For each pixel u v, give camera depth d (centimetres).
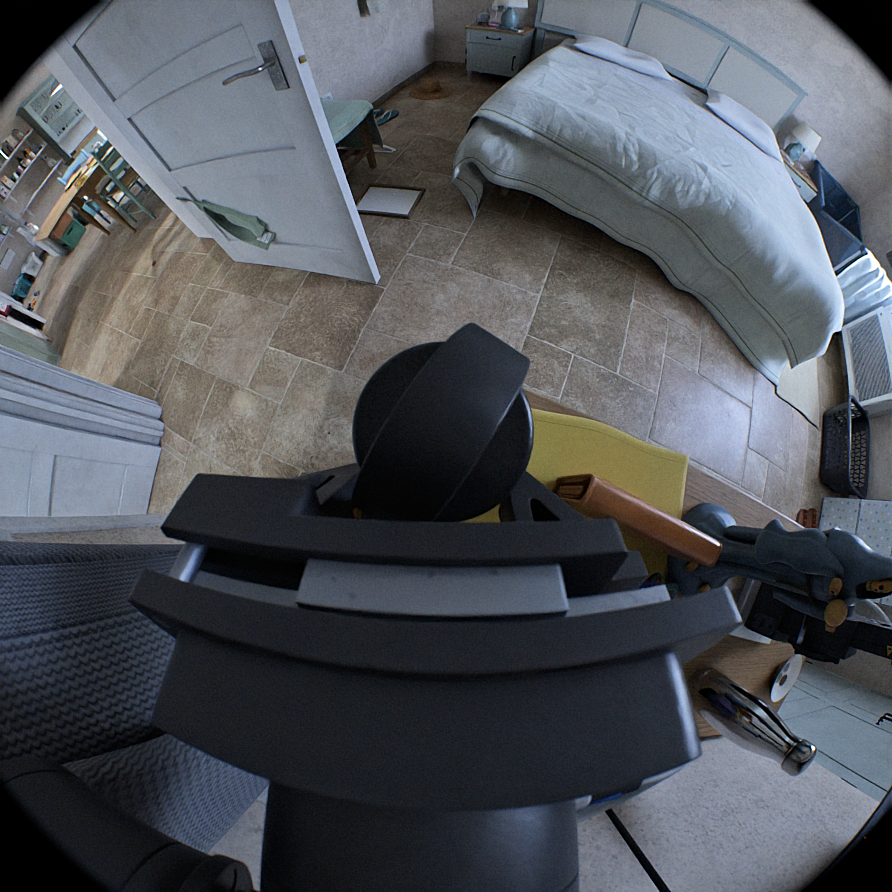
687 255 105.8
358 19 71.9
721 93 79.2
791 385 123.2
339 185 72.5
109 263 141.4
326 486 7.6
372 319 127.1
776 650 32.7
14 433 37.9
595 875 8.9
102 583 9.2
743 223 73.7
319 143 56.2
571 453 37.5
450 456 5.3
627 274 130.3
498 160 97.4
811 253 70.2
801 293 78.0
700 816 13.5
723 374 124.2
